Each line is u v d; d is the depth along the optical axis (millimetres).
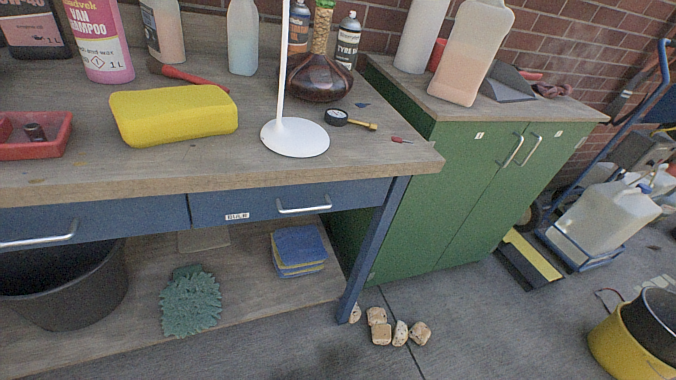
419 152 662
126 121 455
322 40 691
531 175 1146
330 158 575
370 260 940
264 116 651
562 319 1437
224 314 992
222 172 483
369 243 884
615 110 1762
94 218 508
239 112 643
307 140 567
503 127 893
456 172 961
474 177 1017
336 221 1508
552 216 2099
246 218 632
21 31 609
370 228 870
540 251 1787
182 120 500
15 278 844
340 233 1471
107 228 530
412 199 975
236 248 1200
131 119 457
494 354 1235
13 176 396
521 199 1252
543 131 979
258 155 537
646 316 1132
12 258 836
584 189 1717
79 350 840
